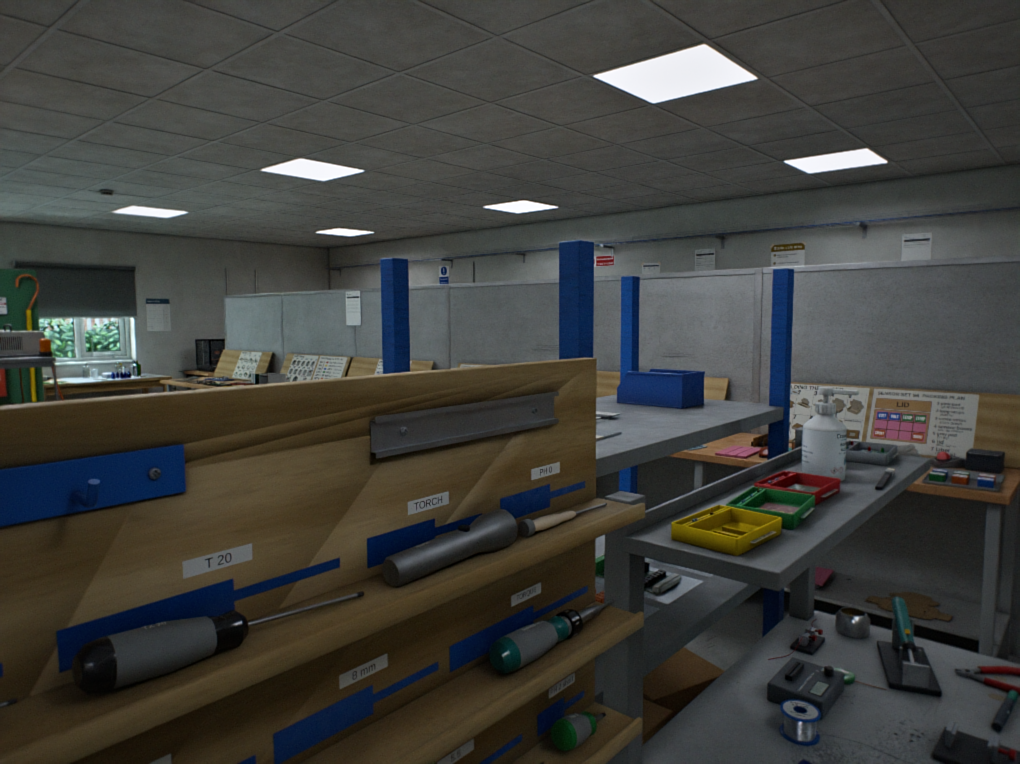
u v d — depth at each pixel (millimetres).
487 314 5008
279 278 10318
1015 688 1182
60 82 3225
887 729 1085
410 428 610
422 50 2862
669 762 1008
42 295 8053
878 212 5725
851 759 1012
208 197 6315
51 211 7081
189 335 9367
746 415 1382
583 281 920
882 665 1283
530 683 652
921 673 1183
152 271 8966
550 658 708
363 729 588
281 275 10340
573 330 924
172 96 3436
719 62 3019
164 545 457
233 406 488
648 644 1159
